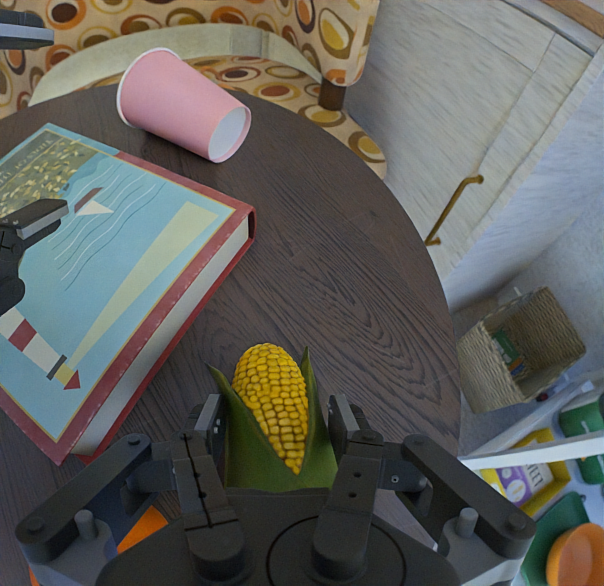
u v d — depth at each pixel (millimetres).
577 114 279
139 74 251
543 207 475
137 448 100
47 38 102
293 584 55
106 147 248
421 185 602
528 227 529
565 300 702
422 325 239
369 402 207
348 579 55
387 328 235
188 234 209
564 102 281
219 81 613
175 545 63
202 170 297
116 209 215
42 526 57
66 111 341
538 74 302
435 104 495
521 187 385
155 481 103
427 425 202
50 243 195
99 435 168
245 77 629
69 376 155
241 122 297
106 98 358
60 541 59
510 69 340
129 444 102
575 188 458
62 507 67
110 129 323
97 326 172
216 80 615
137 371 184
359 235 275
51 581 54
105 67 1014
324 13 448
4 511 141
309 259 258
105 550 64
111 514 80
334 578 55
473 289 749
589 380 602
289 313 233
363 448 108
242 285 240
